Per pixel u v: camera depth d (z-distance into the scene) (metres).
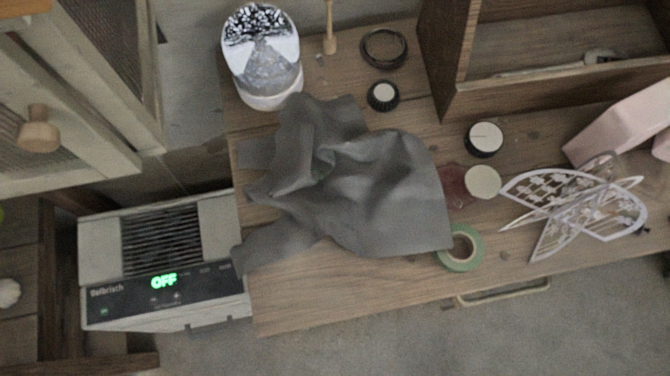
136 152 0.438
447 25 0.551
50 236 0.959
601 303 1.351
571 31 0.681
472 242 0.565
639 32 0.679
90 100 0.344
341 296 0.562
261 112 0.648
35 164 0.411
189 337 1.131
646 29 0.681
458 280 0.568
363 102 0.652
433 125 0.640
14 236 0.916
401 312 1.345
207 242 0.880
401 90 0.659
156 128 0.430
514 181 0.559
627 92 0.629
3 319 0.869
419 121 0.642
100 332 1.225
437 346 1.313
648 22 0.685
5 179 0.407
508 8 0.661
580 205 0.512
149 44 0.478
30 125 0.293
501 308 1.347
